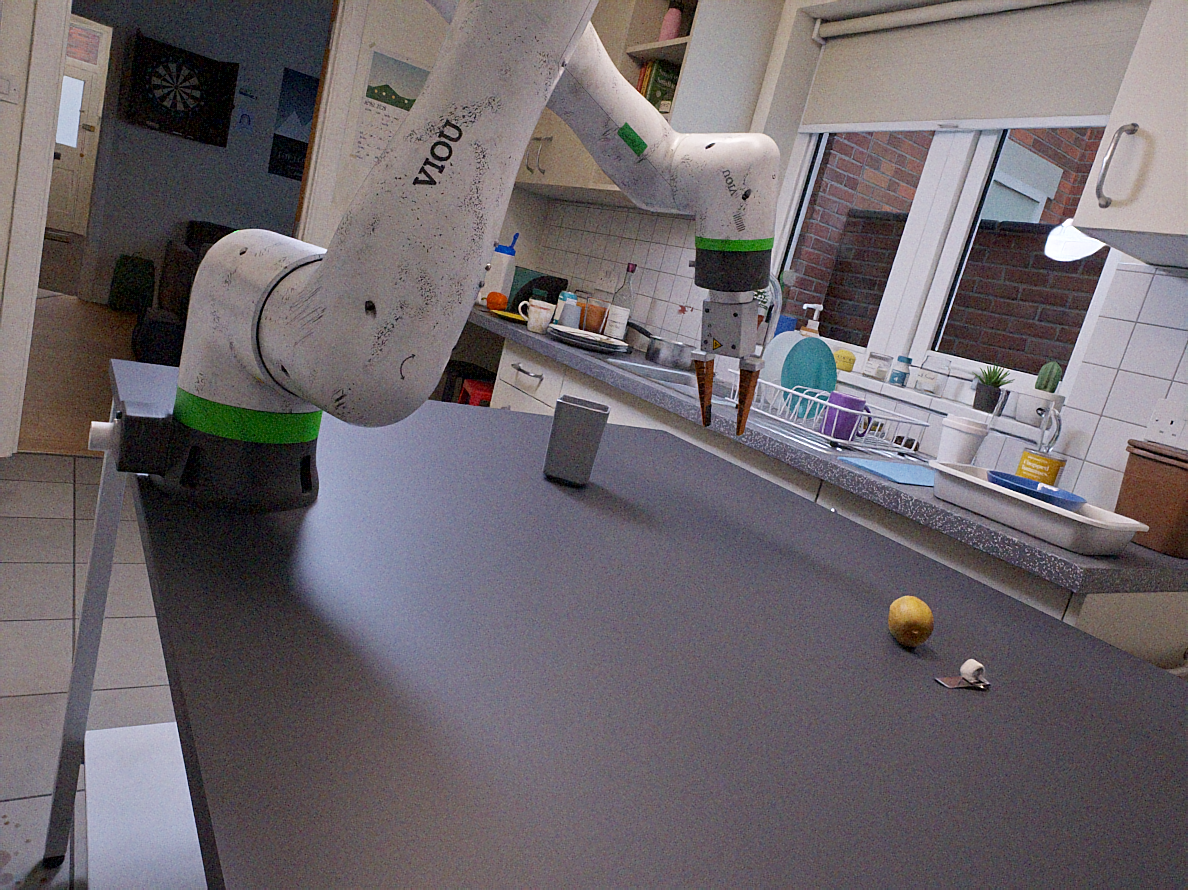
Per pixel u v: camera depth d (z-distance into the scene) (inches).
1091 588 45.06
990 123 82.38
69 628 77.40
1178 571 50.84
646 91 109.34
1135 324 65.11
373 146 127.91
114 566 91.11
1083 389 67.79
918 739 25.15
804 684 26.96
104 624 79.47
